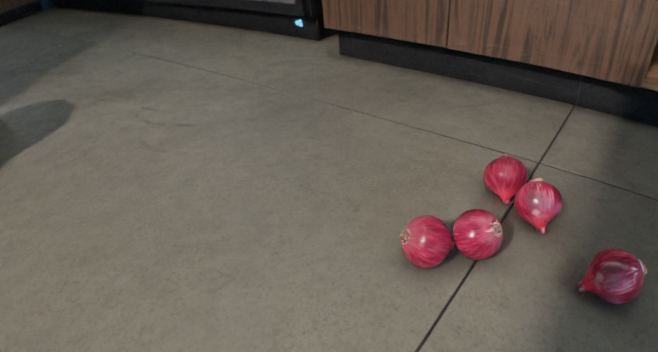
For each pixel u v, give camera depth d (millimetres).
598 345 468
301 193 727
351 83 1167
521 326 494
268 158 829
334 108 1026
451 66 1176
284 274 569
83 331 485
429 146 862
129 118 1010
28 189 753
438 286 548
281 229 648
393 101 1058
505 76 1099
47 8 2823
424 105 1035
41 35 2008
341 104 1046
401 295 536
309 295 538
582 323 494
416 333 489
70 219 673
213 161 823
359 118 977
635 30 803
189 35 1697
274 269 577
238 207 696
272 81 1191
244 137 905
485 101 1052
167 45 1581
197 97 1107
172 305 524
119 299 530
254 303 528
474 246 548
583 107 1021
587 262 580
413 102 1051
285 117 987
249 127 946
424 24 1080
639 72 842
